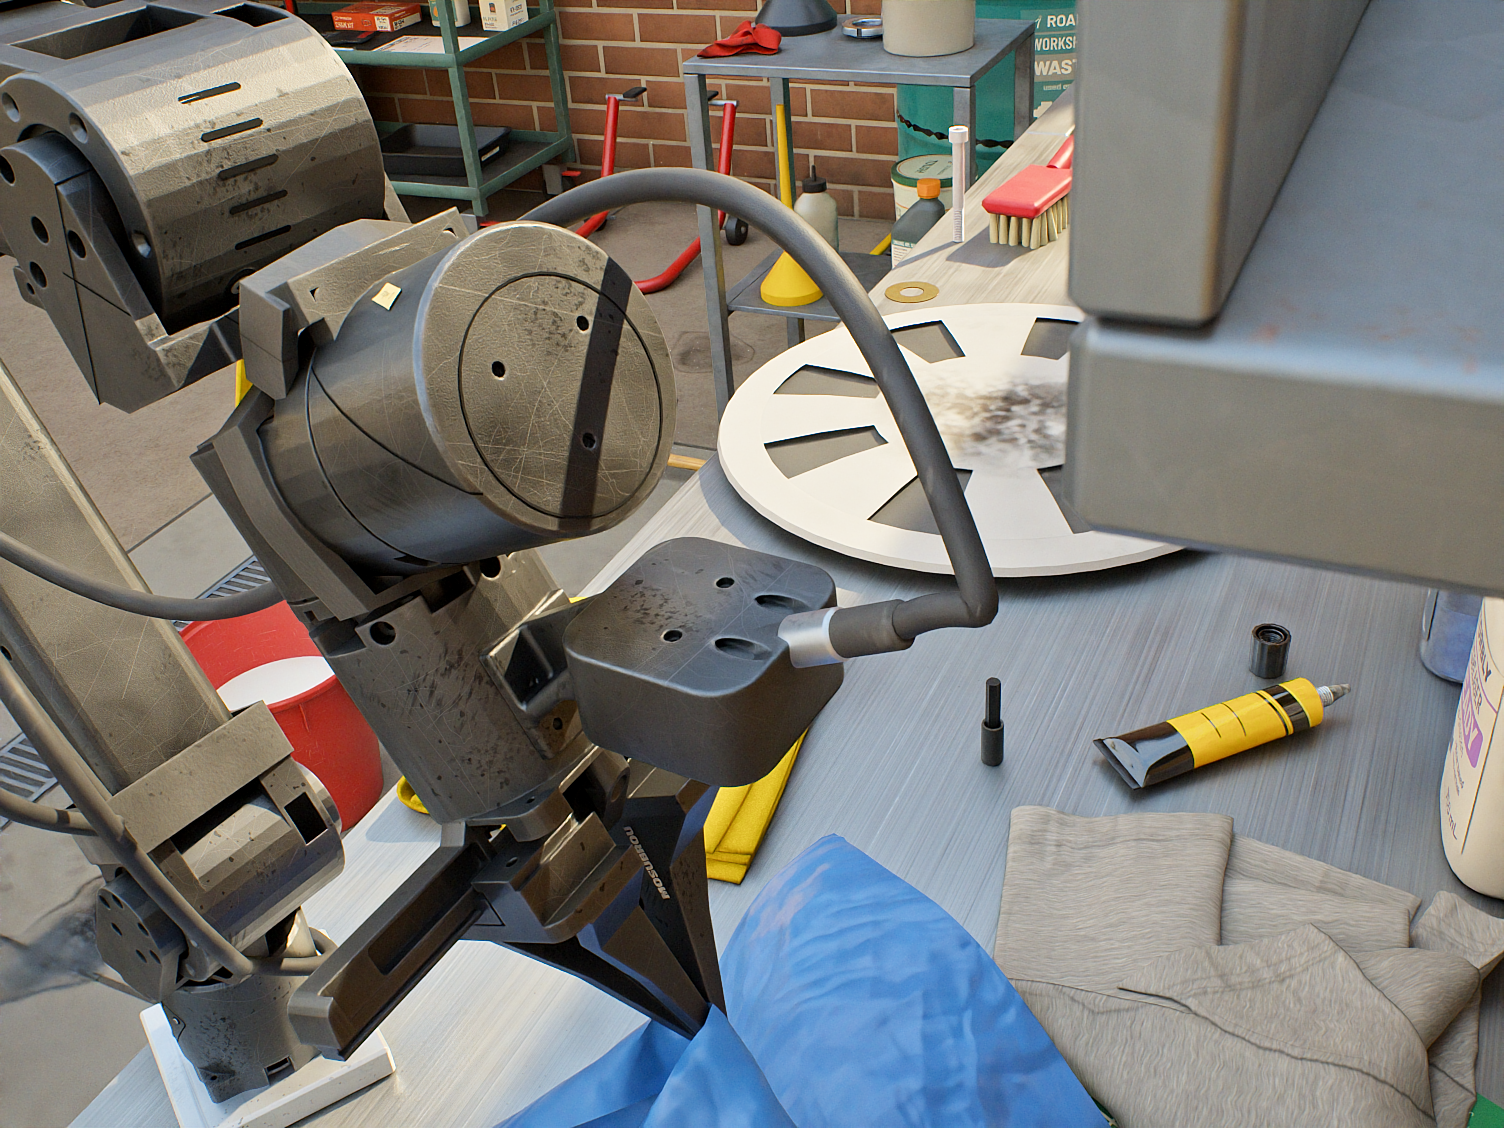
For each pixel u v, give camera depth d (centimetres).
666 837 37.7
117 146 28.8
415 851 70.5
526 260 28.3
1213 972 58.1
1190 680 77.0
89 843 50.8
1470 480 7.3
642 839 38.4
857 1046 50.0
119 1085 60.0
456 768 34.4
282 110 31.3
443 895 34.9
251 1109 56.7
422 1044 60.8
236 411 31.7
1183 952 58.9
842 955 53.5
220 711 52.1
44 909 194.5
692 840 38.9
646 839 38.3
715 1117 38.4
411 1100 58.4
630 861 35.3
